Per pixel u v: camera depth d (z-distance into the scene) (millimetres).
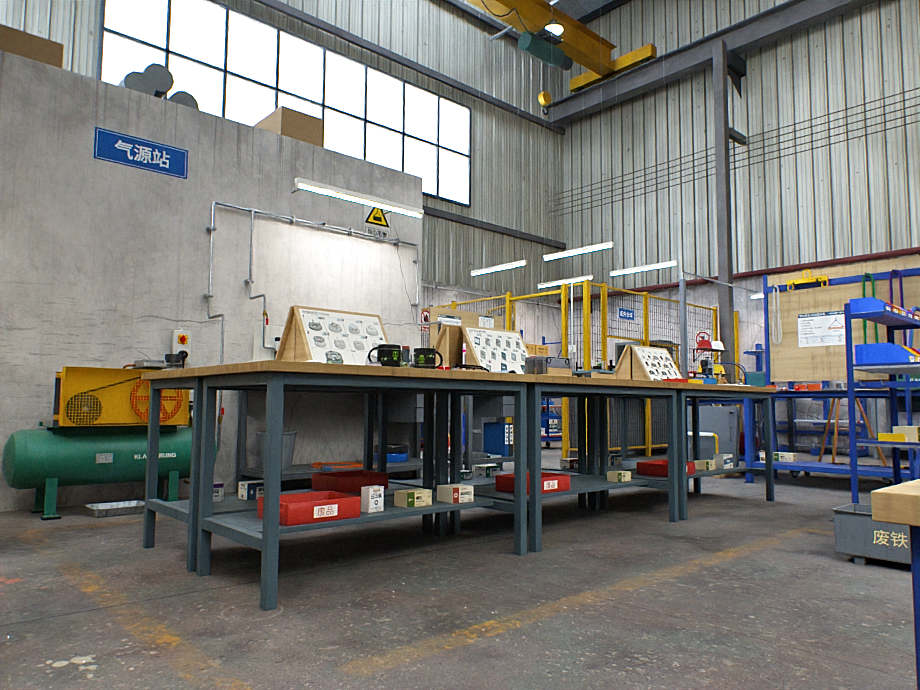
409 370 2511
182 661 1690
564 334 8229
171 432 4271
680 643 1844
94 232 4403
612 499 4683
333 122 10020
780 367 6138
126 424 4017
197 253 4856
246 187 5141
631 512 4115
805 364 5976
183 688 1530
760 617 2077
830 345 5831
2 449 3997
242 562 2747
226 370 2371
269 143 5293
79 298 4321
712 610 2145
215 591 2321
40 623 1972
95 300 4384
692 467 4286
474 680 1586
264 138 5267
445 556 2883
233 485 4940
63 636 1864
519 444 2950
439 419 3367
